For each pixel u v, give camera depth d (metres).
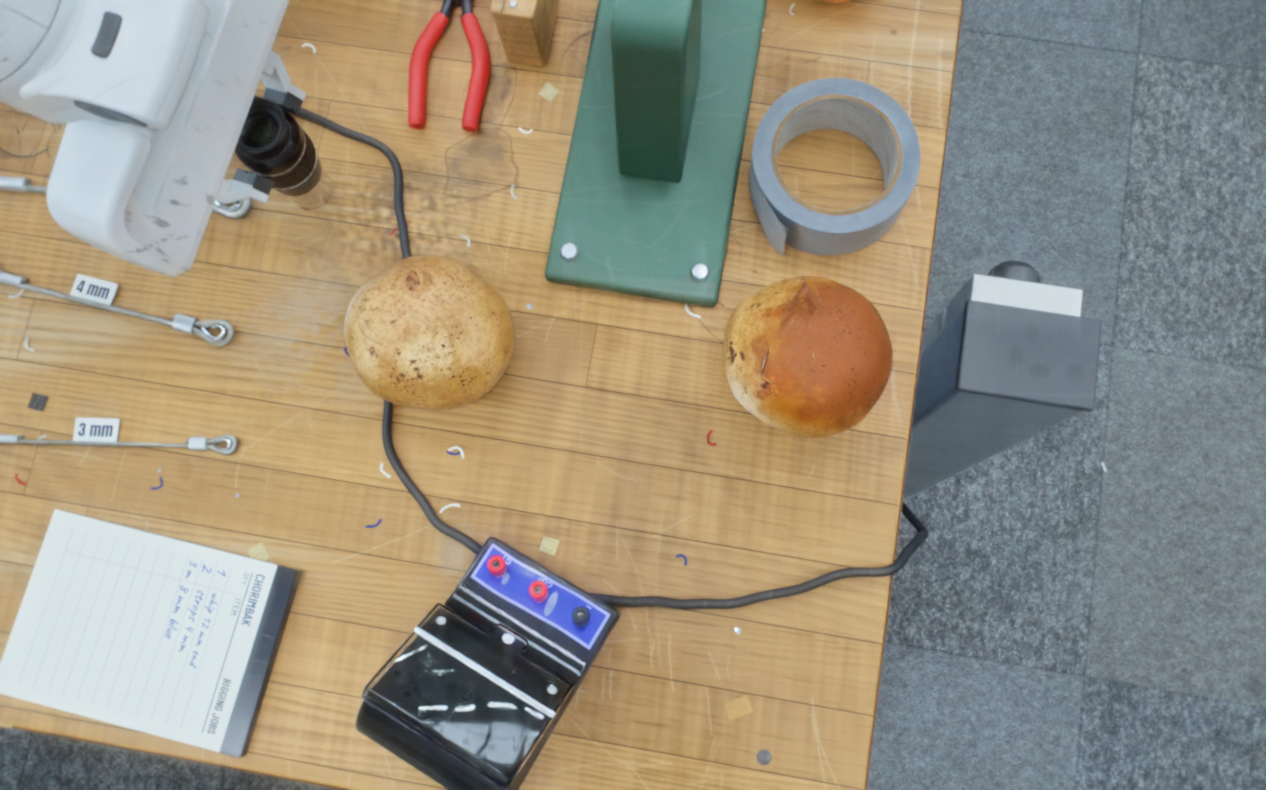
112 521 0.694
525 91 0.748
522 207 0.730
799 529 0.679
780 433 0.692
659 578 0.675
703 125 0.723
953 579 1.529
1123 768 1.469
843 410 0.622
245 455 0.700
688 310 0.710
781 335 0.620
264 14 0.601
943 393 0.815
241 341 0.717
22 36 0.463
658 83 0.610
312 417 0.704
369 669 0.669
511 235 0.726
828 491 0.683
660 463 0.691
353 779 0.656
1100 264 1.619
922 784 1.473
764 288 0.660
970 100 1.681
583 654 0.642
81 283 0.725
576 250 0.705
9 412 0.712
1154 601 1.514
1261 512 1.535
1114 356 1.589
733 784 0.648
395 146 0.743
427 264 0.648
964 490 1.555
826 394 0.615
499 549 0.661
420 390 0.626
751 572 0.674
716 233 0.707
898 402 0.694
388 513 0.690
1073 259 1.622
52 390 0.714
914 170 0.678
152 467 0.701
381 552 0.684
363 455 0.698
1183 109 1.666
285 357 0.713
